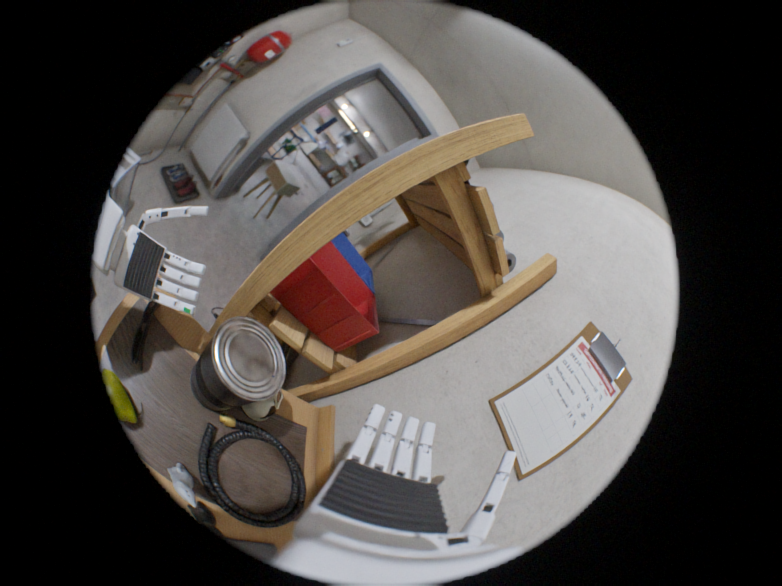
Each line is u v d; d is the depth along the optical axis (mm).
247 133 843
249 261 1433
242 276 1285
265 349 189
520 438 165
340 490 59
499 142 168
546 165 611
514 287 319
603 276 206
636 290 108
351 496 57
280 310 335
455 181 233
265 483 155
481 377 290
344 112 3208
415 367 393
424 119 1072
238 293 255
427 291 560
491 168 1163
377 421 158
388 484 76
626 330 111
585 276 248
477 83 513
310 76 698
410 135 2126
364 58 641
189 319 217
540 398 189
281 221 2287
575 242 313
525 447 148
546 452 117
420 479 98
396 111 1804
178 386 134
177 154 562
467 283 485
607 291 184
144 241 73
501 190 774
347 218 220
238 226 1428
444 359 366
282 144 3758
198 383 141
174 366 145
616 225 201
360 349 539
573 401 141
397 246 948
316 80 742
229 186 1218
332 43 441
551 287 306
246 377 144
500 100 512
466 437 224
